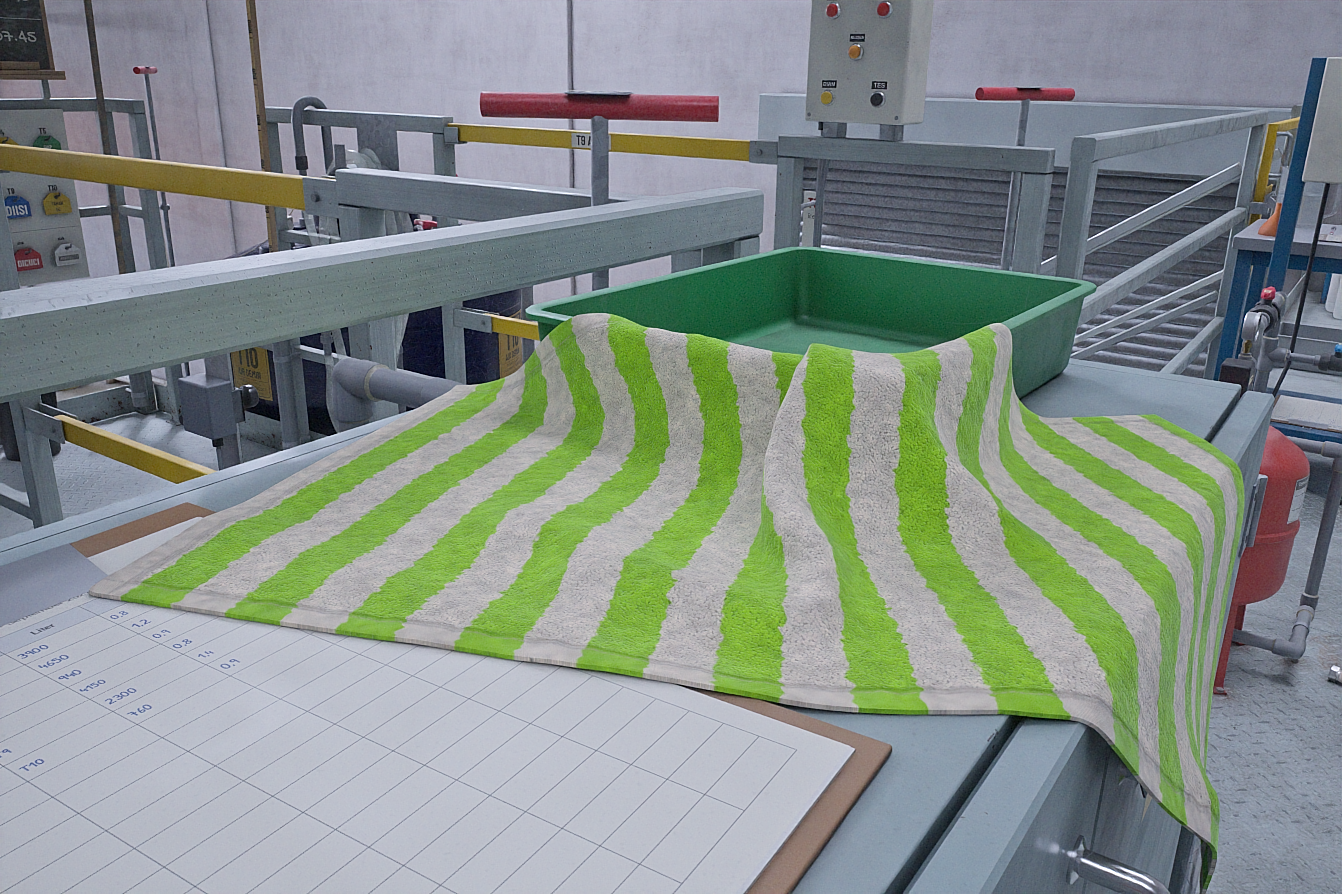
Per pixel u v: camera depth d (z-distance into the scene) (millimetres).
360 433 574
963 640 371
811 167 7889
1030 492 501
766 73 7848
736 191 907
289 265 551
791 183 2072
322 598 383
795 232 2117
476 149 9687
